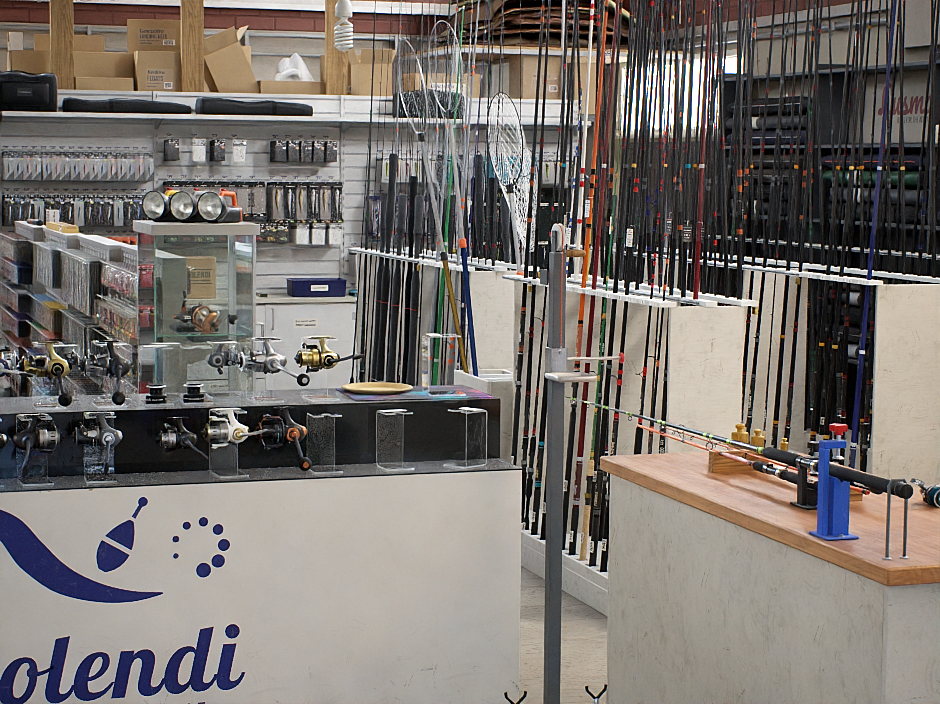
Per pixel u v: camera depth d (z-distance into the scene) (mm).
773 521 4547
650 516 5253
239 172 12602
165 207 6927
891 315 8262
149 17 14101
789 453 4563
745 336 9332
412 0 14711
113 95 12311
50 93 11941
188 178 12500
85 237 9000
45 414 5560
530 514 8743
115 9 14018
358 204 12874
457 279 9477
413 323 10132
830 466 4368
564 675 6568
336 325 12442
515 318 8744
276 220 12510
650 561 5260
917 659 4109
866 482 4208
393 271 11403
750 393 9247
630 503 5384
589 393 8256
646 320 7697
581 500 8292
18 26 13734
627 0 14788
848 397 11670
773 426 9008
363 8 14546
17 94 11851
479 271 9346
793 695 4486
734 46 13061
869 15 11362
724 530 4817
